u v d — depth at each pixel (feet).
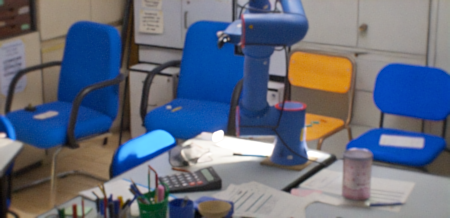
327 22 18.004
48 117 17.052
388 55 17.590
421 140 16.250
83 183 18.470
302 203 10.823
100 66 17.382
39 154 19.106
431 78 16.418
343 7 17.774
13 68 18.088
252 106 11.699
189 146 12.270
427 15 17.027
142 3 19.969
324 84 17.841
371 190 11.251
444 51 17.032
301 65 18.055
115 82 16.888
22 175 18.892
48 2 18.706
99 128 17.083
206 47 18.715
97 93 17.395
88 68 17.613
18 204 17.425
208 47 18.698
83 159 19.820
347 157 10.850
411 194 11.137
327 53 17.714
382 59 17.641
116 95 17.265
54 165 16.548
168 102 19.859
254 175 11.742
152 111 18.103
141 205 10.085
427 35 17.127
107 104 17.229
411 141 16.194
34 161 19.002
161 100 19.934
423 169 15.499
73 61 17.890
